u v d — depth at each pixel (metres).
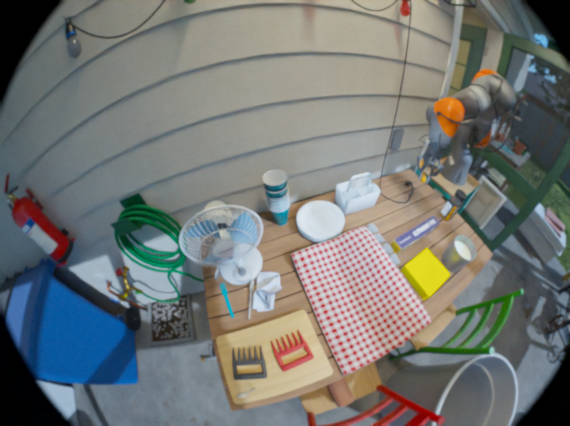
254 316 0.597
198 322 1.186
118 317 0.956
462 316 1.009
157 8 0.226
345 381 0.571
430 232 0.787
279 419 0.711
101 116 0.376
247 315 0.599
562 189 1.912
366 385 0.572
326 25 0.451
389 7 0.413
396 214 0.883
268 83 0.555
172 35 0.330
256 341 0.518
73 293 0.574
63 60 0.170
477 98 0.430
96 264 0.751
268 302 0.621
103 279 0.856
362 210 0.916
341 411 0.727
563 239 0.740
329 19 0.437
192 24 0.332
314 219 0.853
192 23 0.330
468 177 1.028
